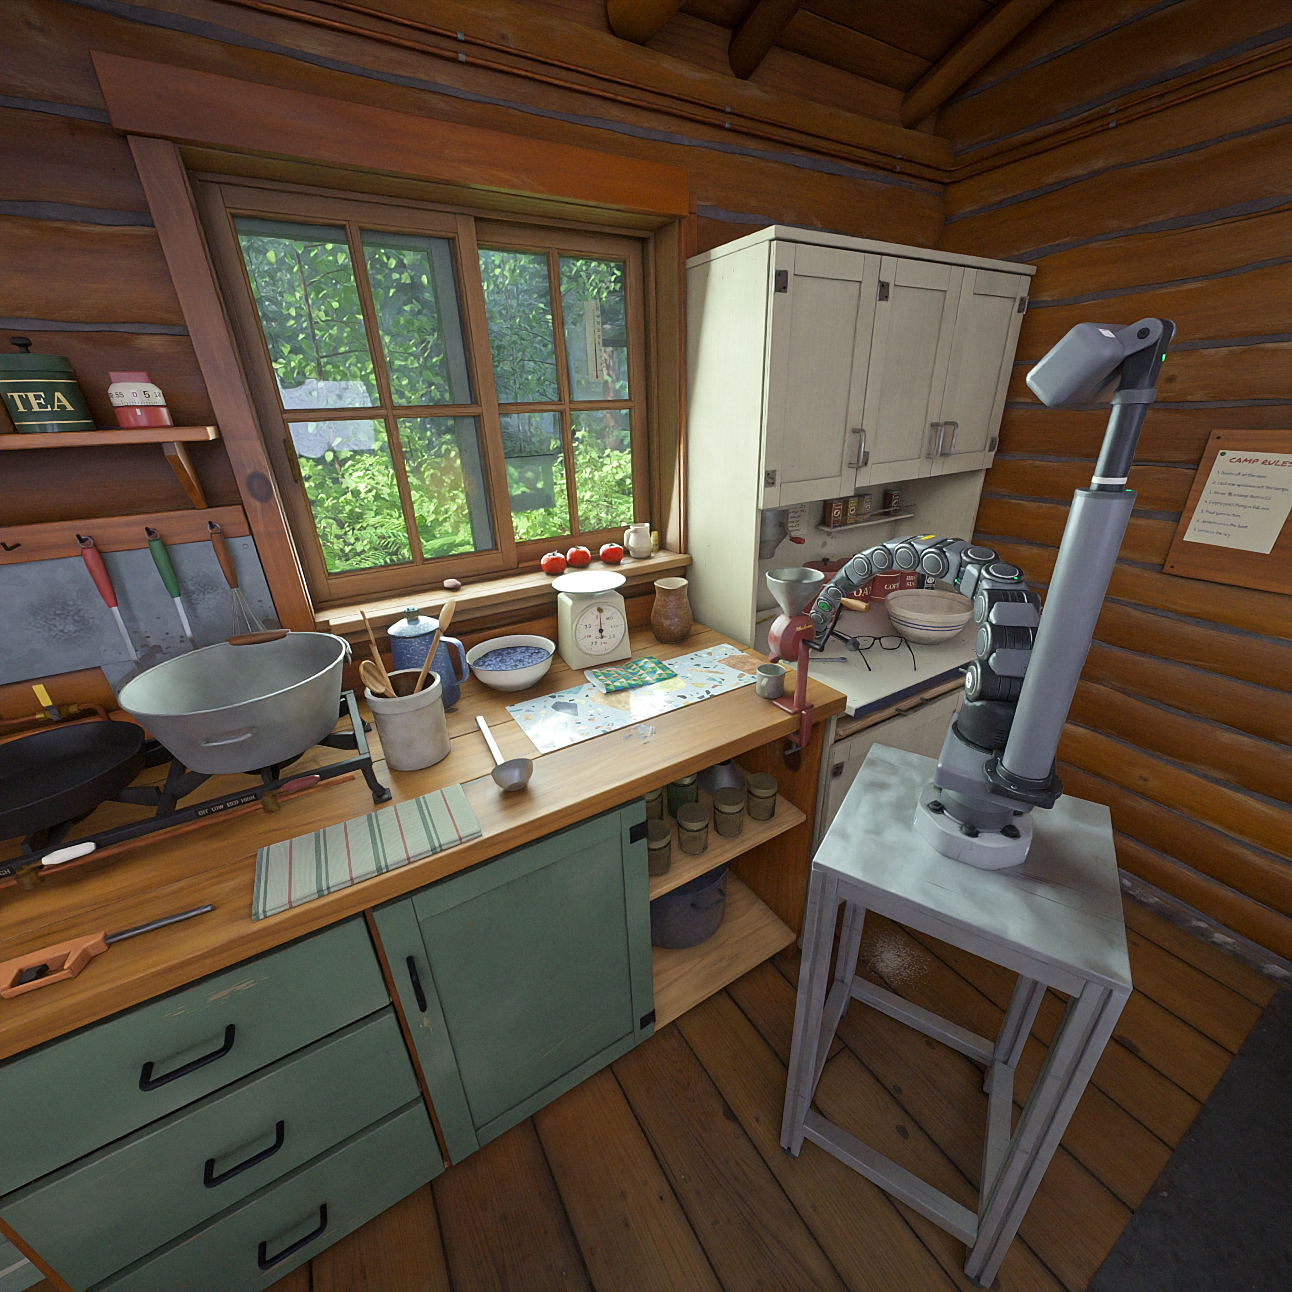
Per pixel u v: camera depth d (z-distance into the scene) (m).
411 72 1.011
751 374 1.267
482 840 0.848
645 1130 1.239
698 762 1.043
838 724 1.344
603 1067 1.262
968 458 1.706
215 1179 0.798
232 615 1.124
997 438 1.747
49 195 0.843
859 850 0.883
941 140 1.671
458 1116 1.067
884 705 1.319
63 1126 0.699
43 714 1.003
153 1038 0.721
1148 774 1.641
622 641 1.411
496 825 0.876
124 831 0.761
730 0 1.270
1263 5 1.152
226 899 0.758
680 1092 1.306
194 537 1.042
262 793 0.837
